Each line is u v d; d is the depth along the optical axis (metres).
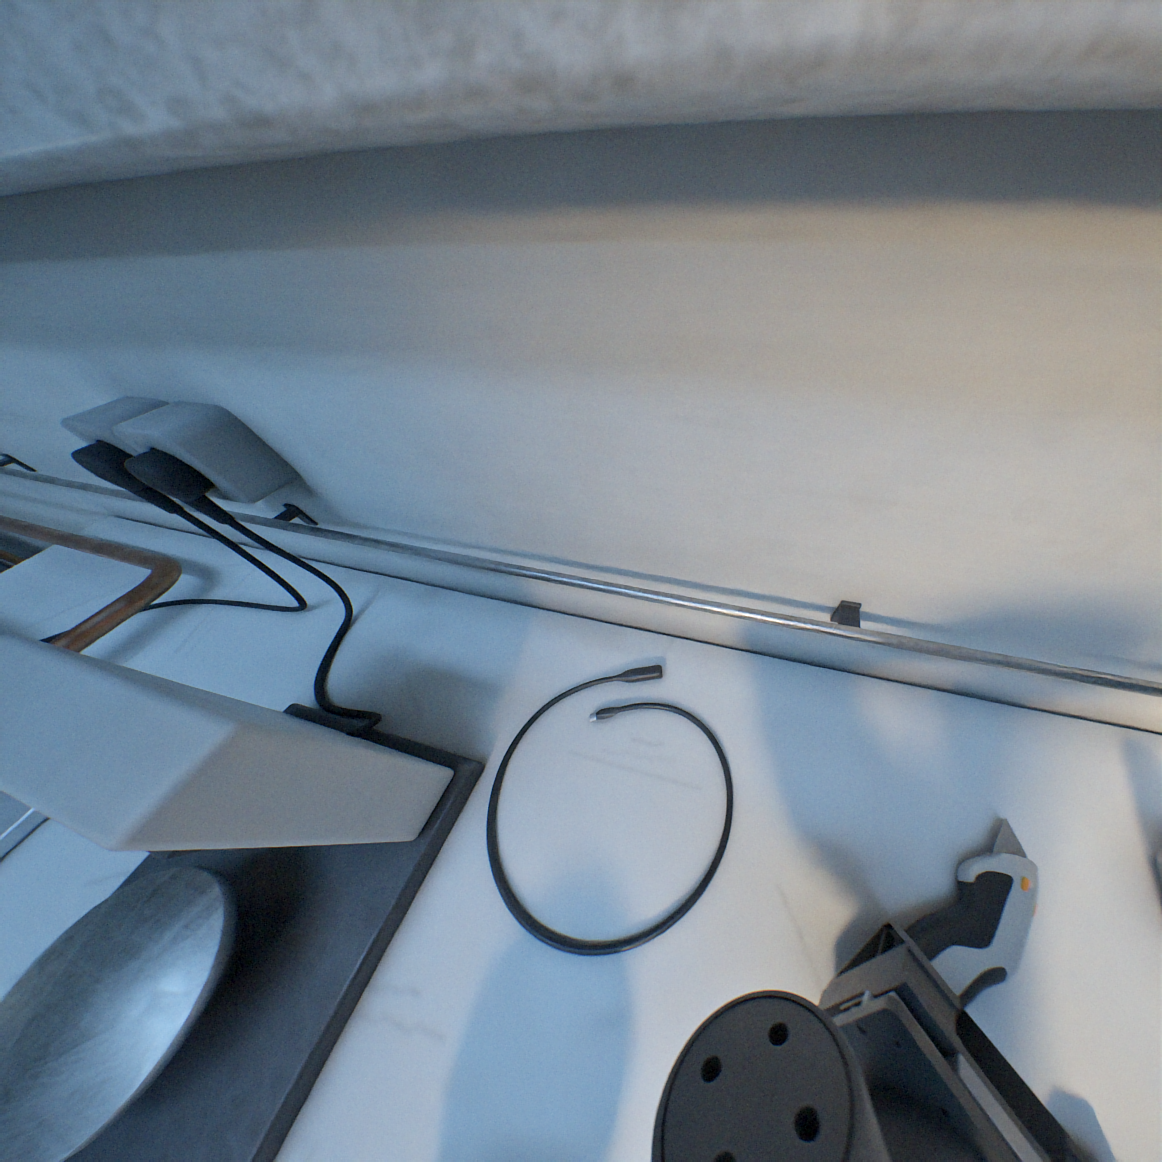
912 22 0.054
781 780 0.281
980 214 0.098
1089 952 0.212
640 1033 0.196
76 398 0.291
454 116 0.077
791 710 0.318
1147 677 0.244
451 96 0.073
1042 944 0.215
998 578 0.205
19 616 0.406
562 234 0.125
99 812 0.119
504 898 0.233
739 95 0.067
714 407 0.164
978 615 0.235
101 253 0.173
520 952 0.219
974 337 0.120
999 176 0.091
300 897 0.223
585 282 0.135
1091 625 0.217
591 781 0.283
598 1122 0.176
